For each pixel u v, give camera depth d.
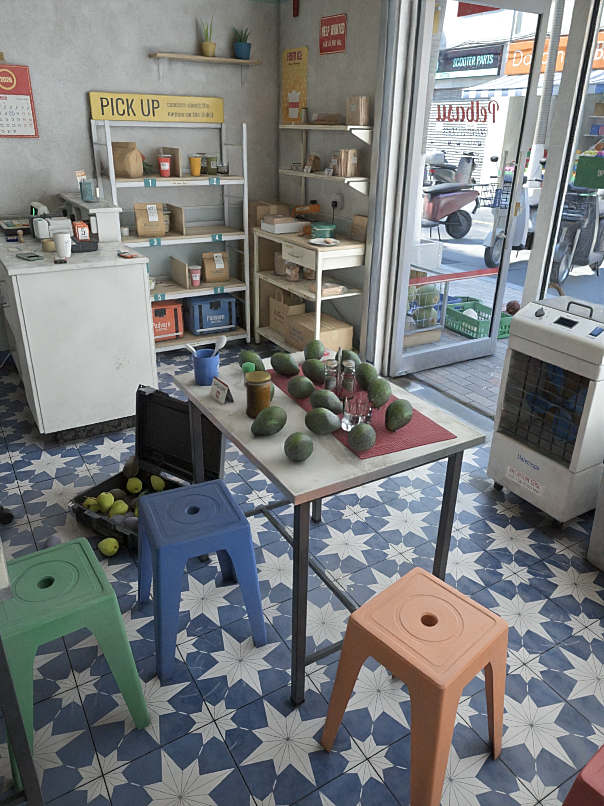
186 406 2.515
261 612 1.829
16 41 3.368
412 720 1.304
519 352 2.463
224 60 3.829
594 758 1.091
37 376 2.814
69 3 3.430
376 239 3.594
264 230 3.996
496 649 1.369
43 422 2.909
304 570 1.489
